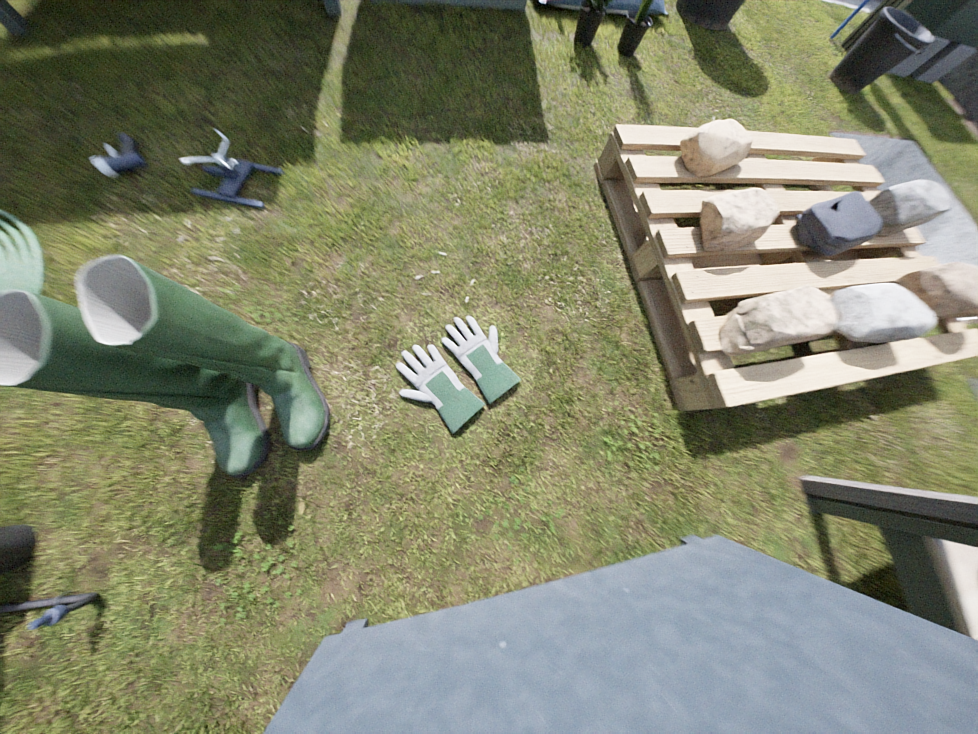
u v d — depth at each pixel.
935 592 0.490
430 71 0.985
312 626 0.508
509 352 0.712
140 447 0.557
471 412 0.633
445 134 0.901
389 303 0.708
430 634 0.433
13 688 0.420
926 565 0.501
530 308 0.754
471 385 0.676
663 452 0.685
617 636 0.372
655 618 0.391
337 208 0.765
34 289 0.602
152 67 0.853
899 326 0.592
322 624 0.513
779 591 0.394
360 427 0.617
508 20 1.131
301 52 0.944
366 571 0.546
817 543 0.662
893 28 1.090
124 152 0.711
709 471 0.684
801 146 0.892
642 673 0.313
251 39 0.930
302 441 0.553
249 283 0.684
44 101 0.758
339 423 0.618
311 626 0.509
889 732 0.208
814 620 0.334
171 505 0.533
